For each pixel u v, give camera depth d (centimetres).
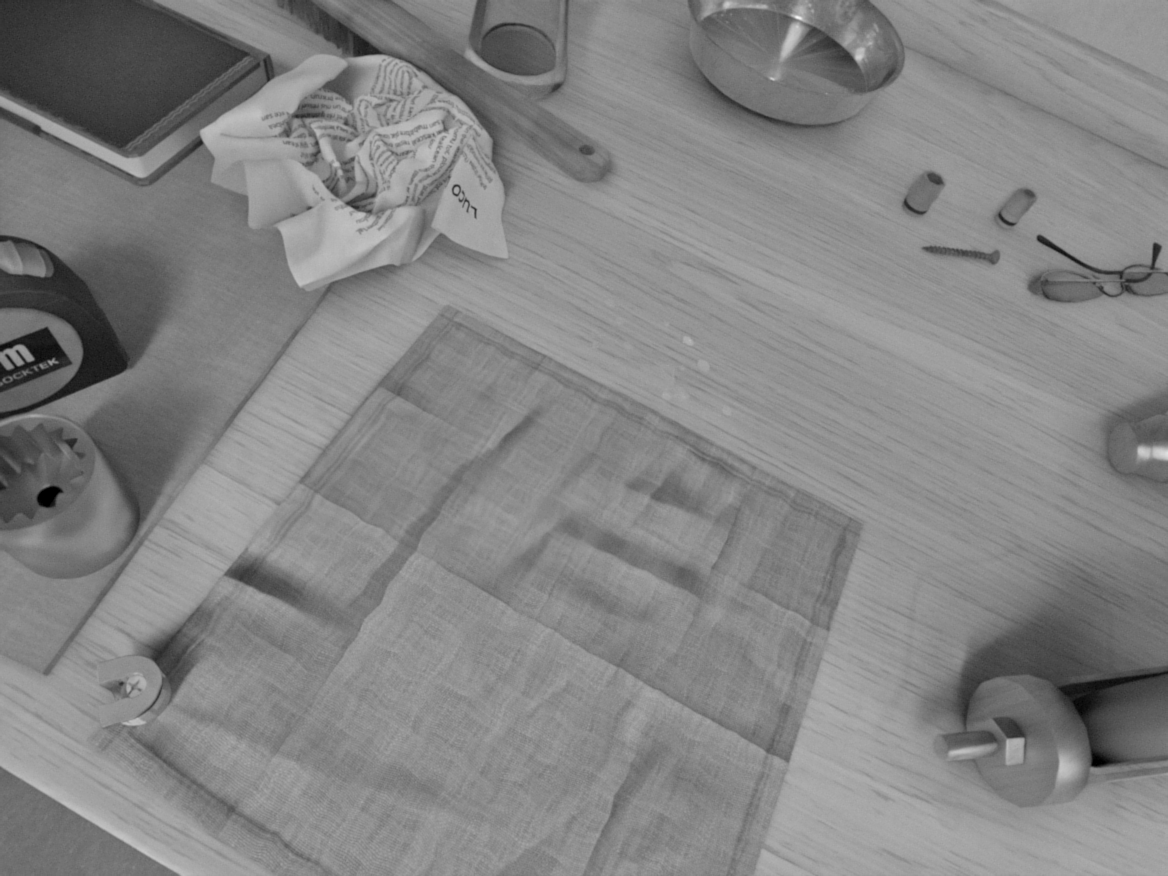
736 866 26.5
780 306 40.8
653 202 43.1
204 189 37.1
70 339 27.7
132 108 36.2
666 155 45.4
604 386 35.8
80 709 25.3
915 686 31.2
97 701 25.5
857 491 35.6
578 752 27.4
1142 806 30.3
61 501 23.8
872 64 51.2
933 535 35.2
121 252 34.3
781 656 30.7
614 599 30.6
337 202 34.9
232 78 38.4
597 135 45.2
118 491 26.4
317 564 29.2
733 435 36.0
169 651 26.6
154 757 24.9
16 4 38.5
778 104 46.2
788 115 46.9
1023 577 34.9
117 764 24.7
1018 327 43.5
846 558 33.5
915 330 41.8
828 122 47.9
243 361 32.7
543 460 33.2
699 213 43.3
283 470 31.0
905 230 46.0
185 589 27.9
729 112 48.7
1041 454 38.9
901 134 51.1
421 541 30.4
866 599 32.9
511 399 34.5
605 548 31.7
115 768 24.6
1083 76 53.3
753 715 29.3
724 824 27.1
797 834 27.5
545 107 45.6
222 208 36.7
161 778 24.6
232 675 26.6
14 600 26.2
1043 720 26.7
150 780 24.5
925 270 44.5
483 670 28.3
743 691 29.7
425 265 37.8
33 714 25.0
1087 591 35.2
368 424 32.6
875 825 28.1
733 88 46.8
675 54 51.0
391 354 34.8
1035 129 54.8
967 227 47.3
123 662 24.7
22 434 25.2
